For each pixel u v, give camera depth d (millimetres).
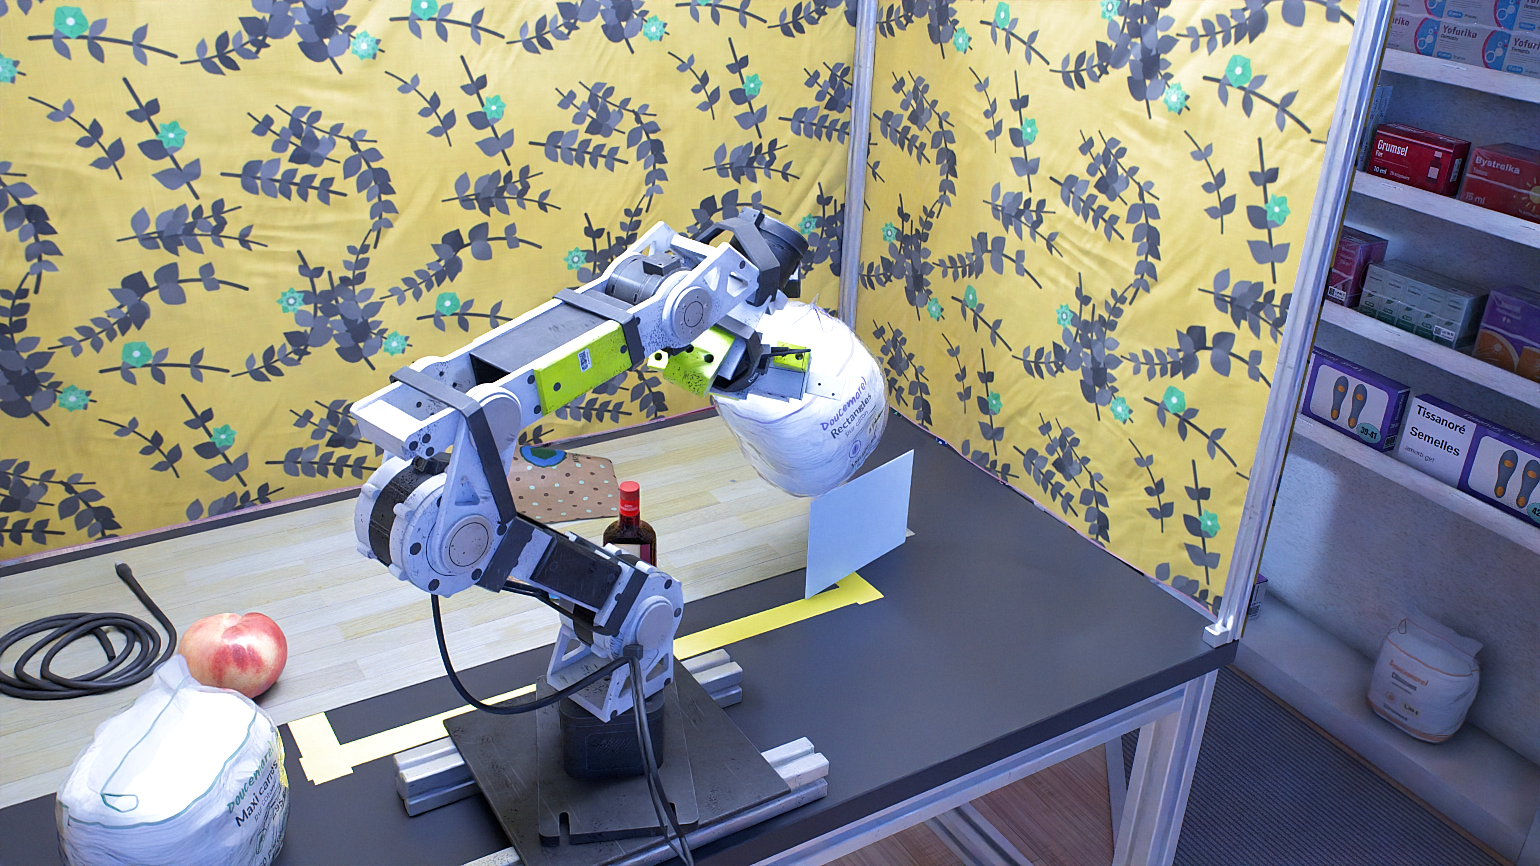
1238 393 1345
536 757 1121
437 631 954
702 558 1504
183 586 1414
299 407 1551
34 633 1328
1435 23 2017
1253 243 1289
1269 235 1271
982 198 1624
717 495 1639
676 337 958
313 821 1107
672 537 1543
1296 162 1228
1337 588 2580
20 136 1285
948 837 1880
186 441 1493
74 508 1462
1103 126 1424
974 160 1625
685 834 1052
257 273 1462
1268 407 1280
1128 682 1323
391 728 1218
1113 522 1533
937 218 1708
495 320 1636
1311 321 1232
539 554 935
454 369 895
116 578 1423
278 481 1576
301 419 1558
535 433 1736
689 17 1609
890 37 1710
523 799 1074
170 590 1406
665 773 1094
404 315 1573
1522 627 2250
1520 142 2093
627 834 1037
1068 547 1558
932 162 1693
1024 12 1488
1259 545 1343
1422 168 2082
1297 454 2604
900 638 1378
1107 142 1423
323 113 1423
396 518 850
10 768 1150
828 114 1770
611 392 1767
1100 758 2339
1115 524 1531
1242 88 1259
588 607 995
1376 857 2137
